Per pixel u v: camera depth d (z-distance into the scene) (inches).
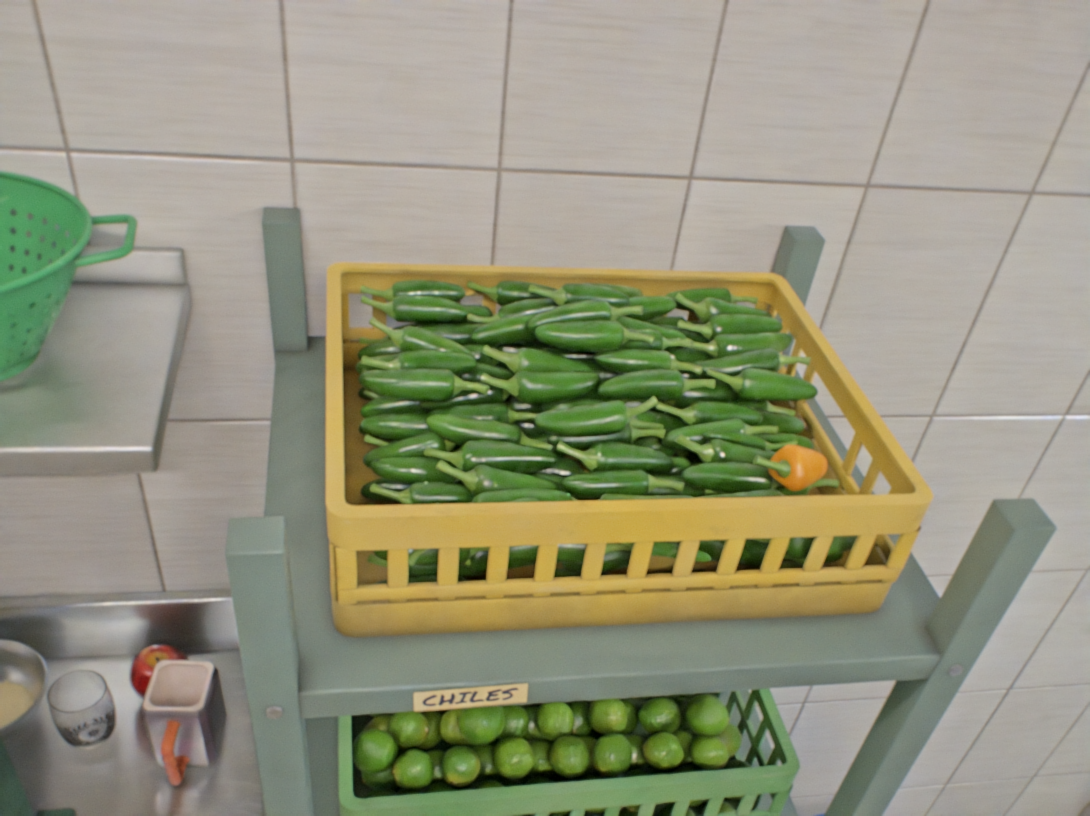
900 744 34.43
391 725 39.46
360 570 31.03
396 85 35.44
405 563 27.55
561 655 29.58
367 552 31.67
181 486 45.87
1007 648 66.01
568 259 41.23
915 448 51.98
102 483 45.03
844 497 29.11
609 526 27.81
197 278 39.14
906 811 79.34
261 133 35.79
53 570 48.02
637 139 38.24
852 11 36.30
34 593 48.82
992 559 28.66
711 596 30.58
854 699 67.25
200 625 50.86
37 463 30.70
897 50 37.55
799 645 30.99
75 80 33.63
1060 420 52.34
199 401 42.95
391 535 26.70
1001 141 40.82
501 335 34.91
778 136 39.09
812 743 70.07
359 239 39.14
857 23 36.62
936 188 41.87
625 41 35.71
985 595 29.42
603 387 32.87
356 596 28.06
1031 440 53.00
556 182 38.88
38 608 48.27
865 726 69.69
